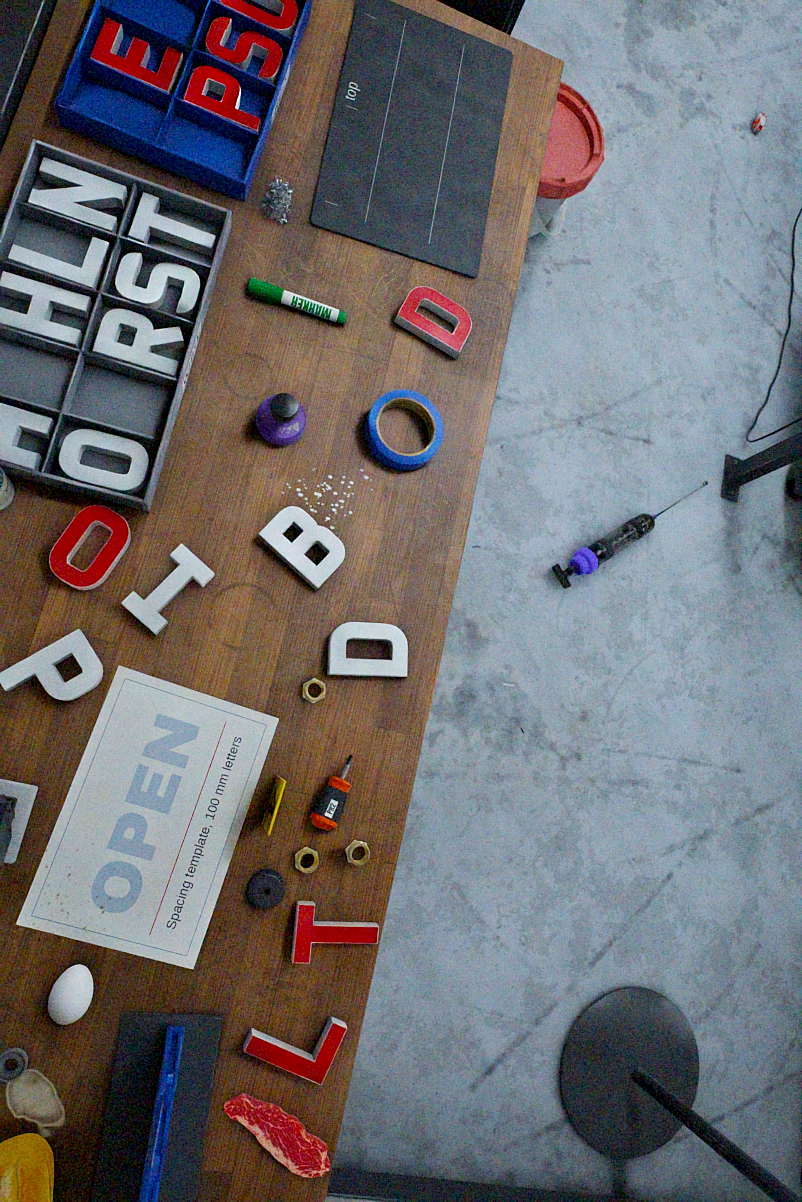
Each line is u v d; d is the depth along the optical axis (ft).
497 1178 5.769
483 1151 5.771
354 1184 5.325
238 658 2.954
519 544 6.614
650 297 7.390
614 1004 6.130
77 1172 2.561
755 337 7.662
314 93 3.414
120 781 2.775
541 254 7.131
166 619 2.905
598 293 7.235
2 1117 2.529
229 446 3.069
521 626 6.503
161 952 2.725
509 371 6.849
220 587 2.976
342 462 3.185
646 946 6.367
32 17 1.560
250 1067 2.746
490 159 3.589
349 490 3.174
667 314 7.413
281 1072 2.771
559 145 6.418
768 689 7.069
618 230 7.411
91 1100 2.602
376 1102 5.623
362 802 2.995
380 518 3.191
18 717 2.720
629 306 7.308
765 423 7.530
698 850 6.629
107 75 3.111
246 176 3.142
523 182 3.639
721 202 7.813
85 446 2.870
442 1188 5.529
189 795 2.830
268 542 2.991
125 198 3.074
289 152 3.337
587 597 6.711
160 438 2.988
